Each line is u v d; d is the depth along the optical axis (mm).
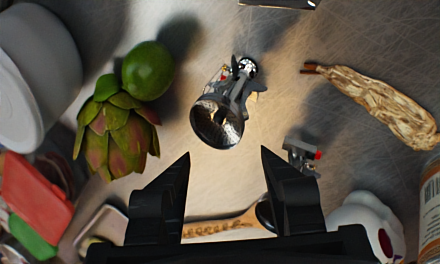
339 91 349
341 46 322
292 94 373
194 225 563
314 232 183
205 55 389
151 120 423
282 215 235
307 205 198
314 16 317
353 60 325
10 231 828
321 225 186
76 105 533
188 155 270
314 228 185
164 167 529
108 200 655
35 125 392
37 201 616
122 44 428
